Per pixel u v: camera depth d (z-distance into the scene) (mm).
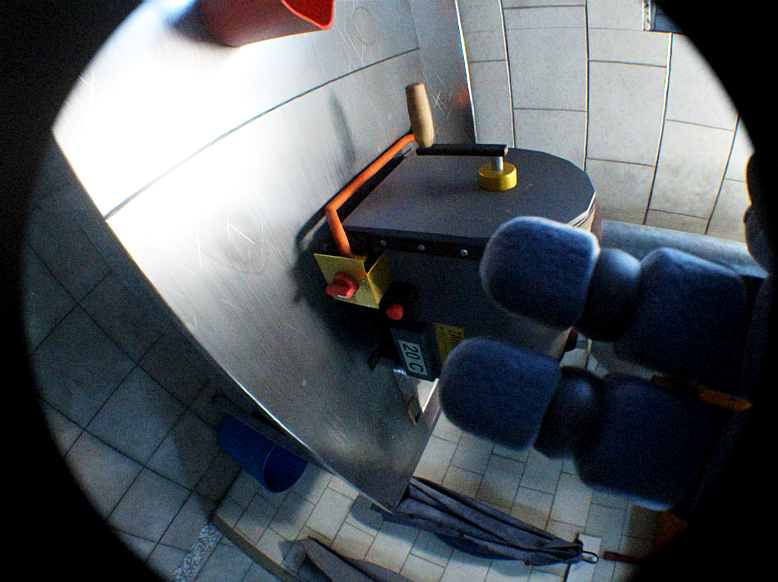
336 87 403
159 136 224
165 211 245
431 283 418
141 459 948
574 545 791
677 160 500
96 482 777
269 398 390
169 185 243
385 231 390
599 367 992
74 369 739
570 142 593
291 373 421
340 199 436
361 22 414
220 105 268
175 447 1086
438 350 518
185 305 277
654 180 552
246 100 292
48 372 662
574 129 571
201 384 1195
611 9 387
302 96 357
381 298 421
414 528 1108
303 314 428
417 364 525
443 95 632
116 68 174
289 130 352
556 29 457
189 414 1147
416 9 520
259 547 1115
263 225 347
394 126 548
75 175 171
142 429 958
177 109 231
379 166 502
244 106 292
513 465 1211
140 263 232
